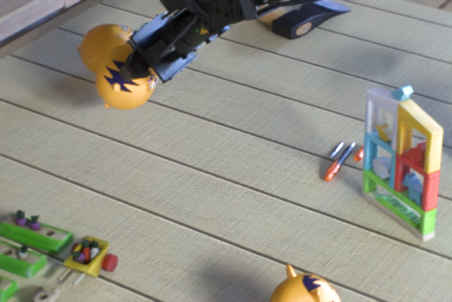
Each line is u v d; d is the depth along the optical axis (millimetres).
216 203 1792
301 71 2136
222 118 2002
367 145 1743
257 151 1913
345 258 1672
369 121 1720
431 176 1643
